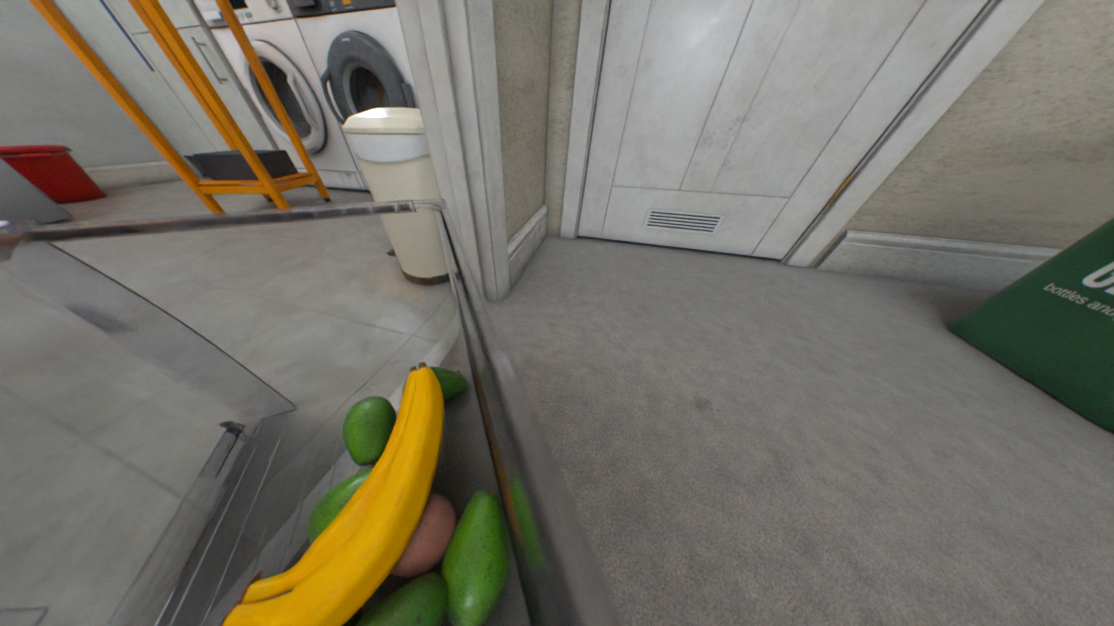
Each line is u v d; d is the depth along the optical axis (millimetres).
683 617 221
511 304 598
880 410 383
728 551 255
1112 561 252
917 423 367
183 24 1158
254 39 1134
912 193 606
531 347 484
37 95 1290
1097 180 515
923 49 479
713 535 265
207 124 1494
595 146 736
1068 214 555
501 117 439
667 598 230
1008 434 355
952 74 478
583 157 750
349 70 1075
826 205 668
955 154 548
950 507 286
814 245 720
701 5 524
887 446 340
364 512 189
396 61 1026
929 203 608
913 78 503
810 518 277
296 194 1461
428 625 154
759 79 562
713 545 259
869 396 403
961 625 219
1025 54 452
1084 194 531
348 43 999
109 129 1490
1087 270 394
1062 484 306
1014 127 504
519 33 443
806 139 603
